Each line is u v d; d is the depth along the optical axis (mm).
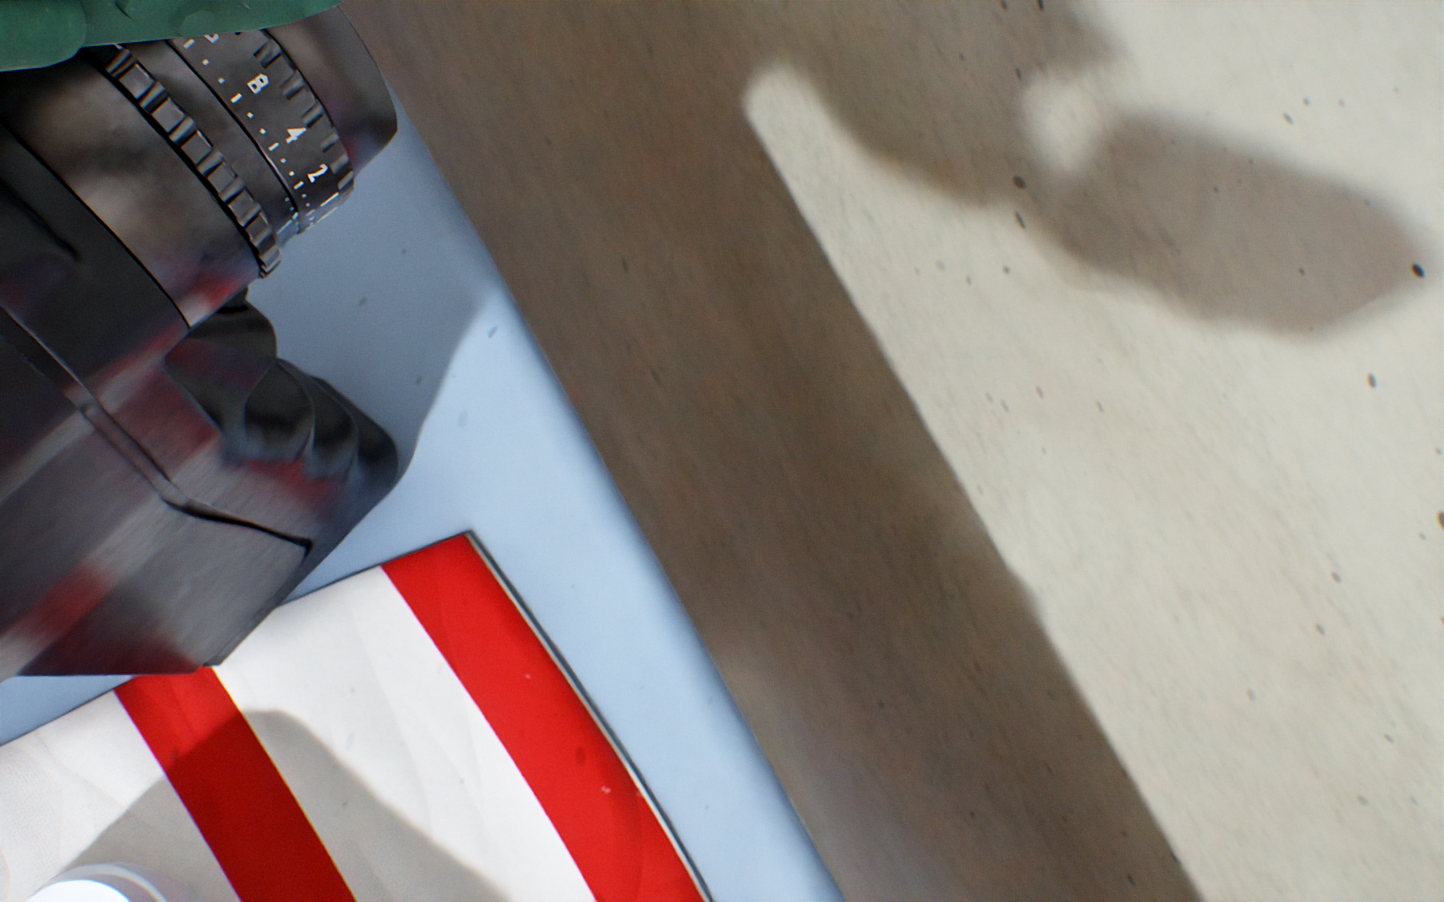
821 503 543
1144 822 412
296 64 140
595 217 643
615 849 258
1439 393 229
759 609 714
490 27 651
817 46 367
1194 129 251
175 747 252
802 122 397
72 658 205
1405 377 234
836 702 664
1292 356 257
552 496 270
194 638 237
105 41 110
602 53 525
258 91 138
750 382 552
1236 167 246
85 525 167
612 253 646
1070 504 361
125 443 165
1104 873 460
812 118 390
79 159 132
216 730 253
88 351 139
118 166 133
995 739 493
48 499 156
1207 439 293
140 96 133
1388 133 213
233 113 138
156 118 133
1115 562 354
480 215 887
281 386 221
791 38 378
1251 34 228
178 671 241
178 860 249
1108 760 415
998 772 506
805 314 465
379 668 259
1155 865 420
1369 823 306
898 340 408
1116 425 322
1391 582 261
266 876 249
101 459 160
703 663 270
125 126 133
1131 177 274
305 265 274
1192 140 253
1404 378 234
